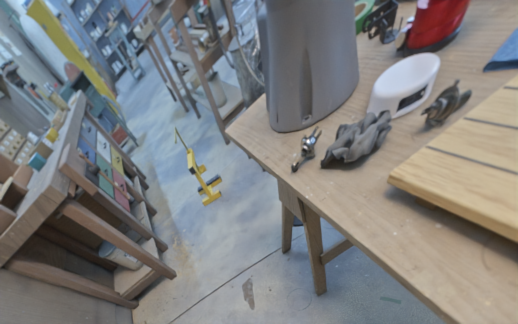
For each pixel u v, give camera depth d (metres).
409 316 0.822
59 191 0.857
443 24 0.310
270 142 0.458
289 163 0.403
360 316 0.905
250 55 1.069
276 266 1.213
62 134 1.282
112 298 1.513
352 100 0.385
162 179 2.443
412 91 0.294
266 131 0.482
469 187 0.207
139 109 4.304
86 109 2.013
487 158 0.209
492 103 0.227
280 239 1.274
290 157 0.408
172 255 1.762
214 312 1.308
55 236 1.343
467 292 0.207
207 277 1.457
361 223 0.287
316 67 0.344
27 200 0.934
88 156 1.325
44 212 0.893
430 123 0.291
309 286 1.070
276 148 0.440
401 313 0.838
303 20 0.304
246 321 1.171
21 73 2.392
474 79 0.287
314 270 0.863
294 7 0.295
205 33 1.476
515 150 0.200
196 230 1.731
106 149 1.849
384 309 0.872
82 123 1.671
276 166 0.418
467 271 0.213
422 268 0.233
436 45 0.328
